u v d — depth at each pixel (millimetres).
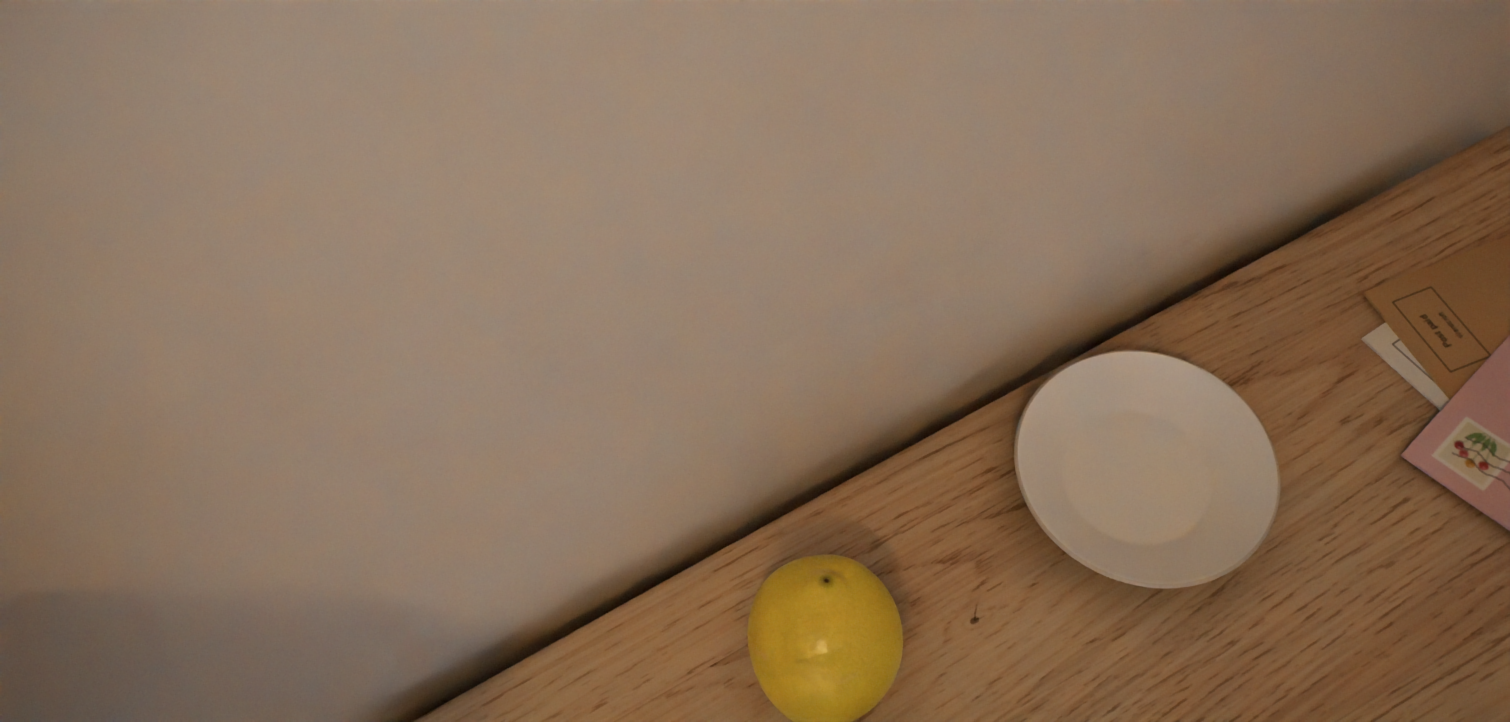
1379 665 439
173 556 307
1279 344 507
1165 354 483
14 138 187
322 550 345
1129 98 370
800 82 276
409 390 299
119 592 309
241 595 342
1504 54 516
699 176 286
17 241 203
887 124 310
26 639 305
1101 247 464
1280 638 446
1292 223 565
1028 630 456
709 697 454
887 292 397
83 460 258
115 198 205
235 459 286
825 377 430
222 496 296
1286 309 516
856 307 394
